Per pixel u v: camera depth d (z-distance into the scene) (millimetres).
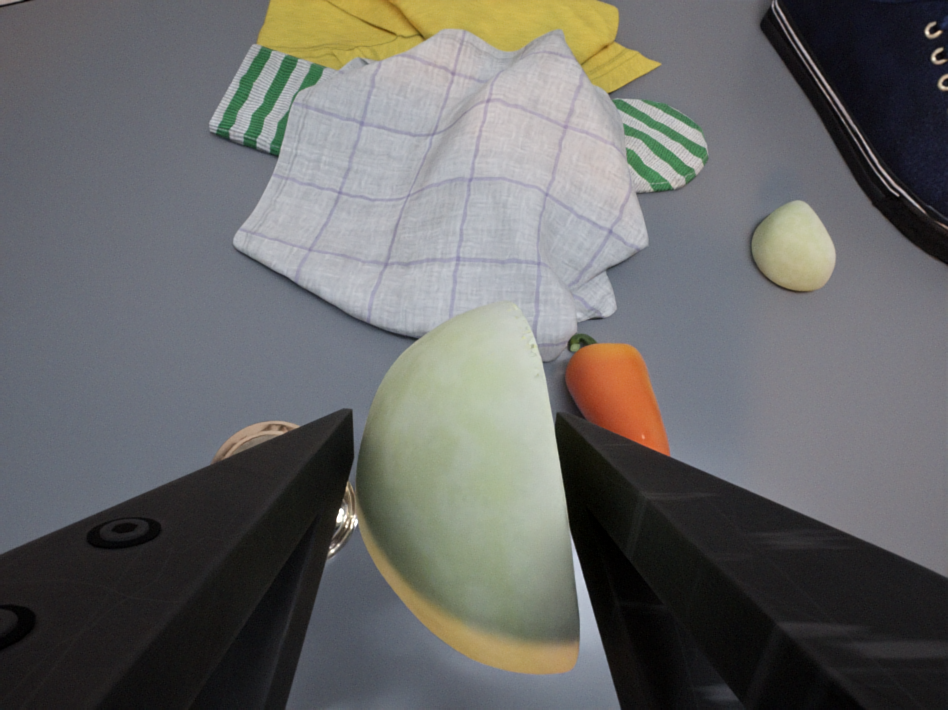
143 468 372
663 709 74
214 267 419
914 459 400
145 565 55
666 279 434
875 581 56
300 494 79
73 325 400
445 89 449
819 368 417
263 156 450
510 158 398
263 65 465
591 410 359
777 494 387
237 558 60
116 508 65
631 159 449
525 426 84
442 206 403
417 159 437
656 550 70
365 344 406
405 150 441
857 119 458
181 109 460
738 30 514
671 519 67
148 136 450
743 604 54
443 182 406
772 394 409
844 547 61
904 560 59
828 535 64
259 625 79
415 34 476
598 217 411
